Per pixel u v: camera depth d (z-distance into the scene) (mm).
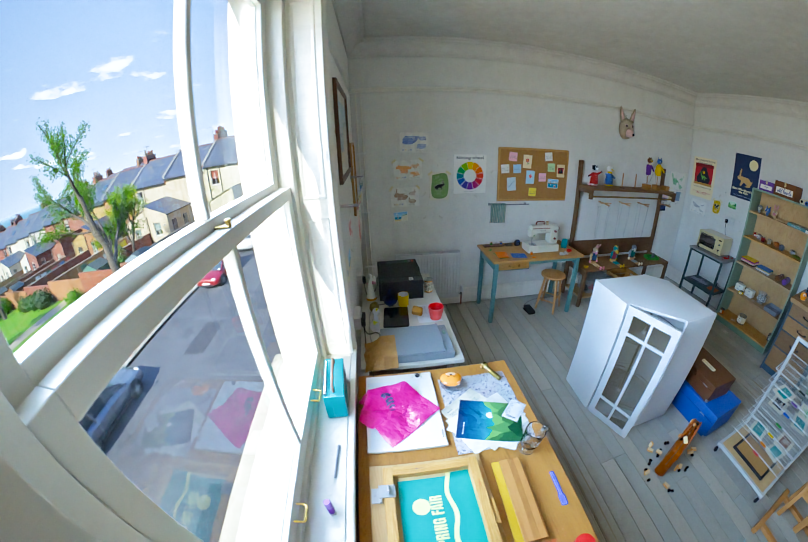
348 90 2504
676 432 1616
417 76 2681
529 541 677
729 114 2345
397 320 2112
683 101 2862
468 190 3199
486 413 1228
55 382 164
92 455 176
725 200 2731
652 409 1734
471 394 1343
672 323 1825
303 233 1225
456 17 1915
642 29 1477
